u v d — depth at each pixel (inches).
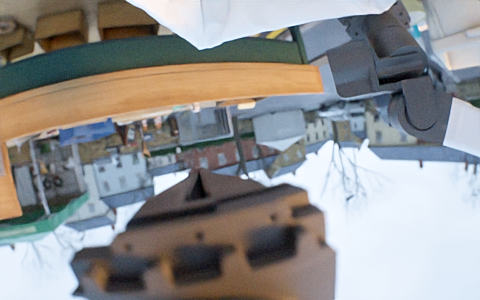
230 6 8.18
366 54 7.14
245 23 8.23
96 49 19.72
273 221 2.00
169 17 6.16
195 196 3.47
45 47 28.12
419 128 6.42
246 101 50.85
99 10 27.66
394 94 8.55
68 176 207.87
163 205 2.48
